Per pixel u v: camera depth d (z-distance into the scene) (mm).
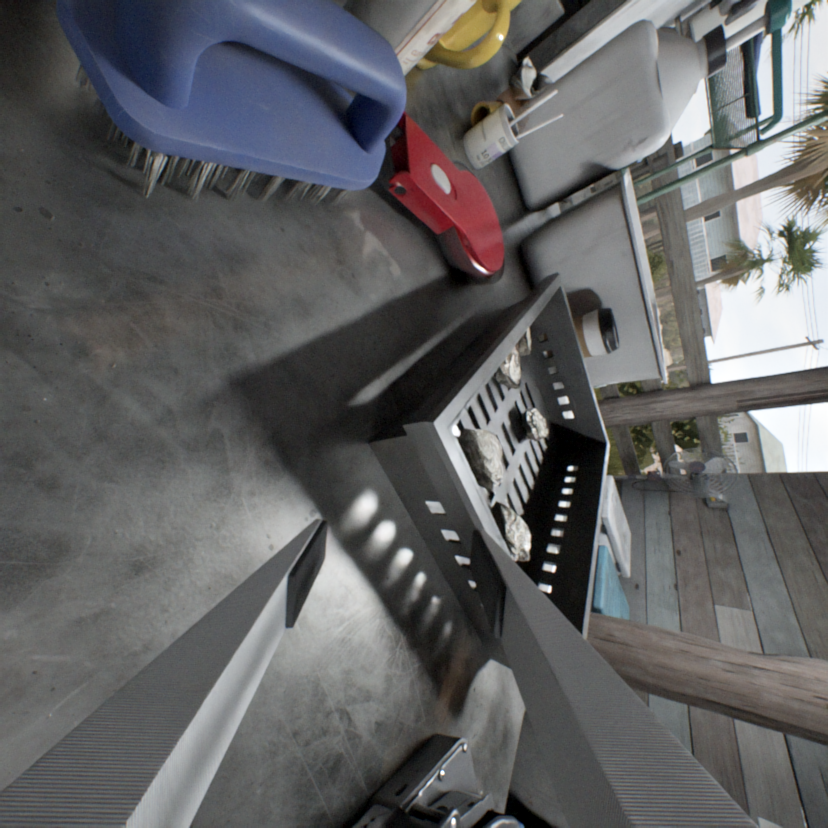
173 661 52
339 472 202
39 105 123
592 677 55
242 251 175
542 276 529
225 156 142
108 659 116
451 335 328
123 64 115
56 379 116
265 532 163
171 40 104
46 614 107
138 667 121
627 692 53
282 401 180
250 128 149
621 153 487
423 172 268
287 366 186
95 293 128
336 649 183
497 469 290
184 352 148
